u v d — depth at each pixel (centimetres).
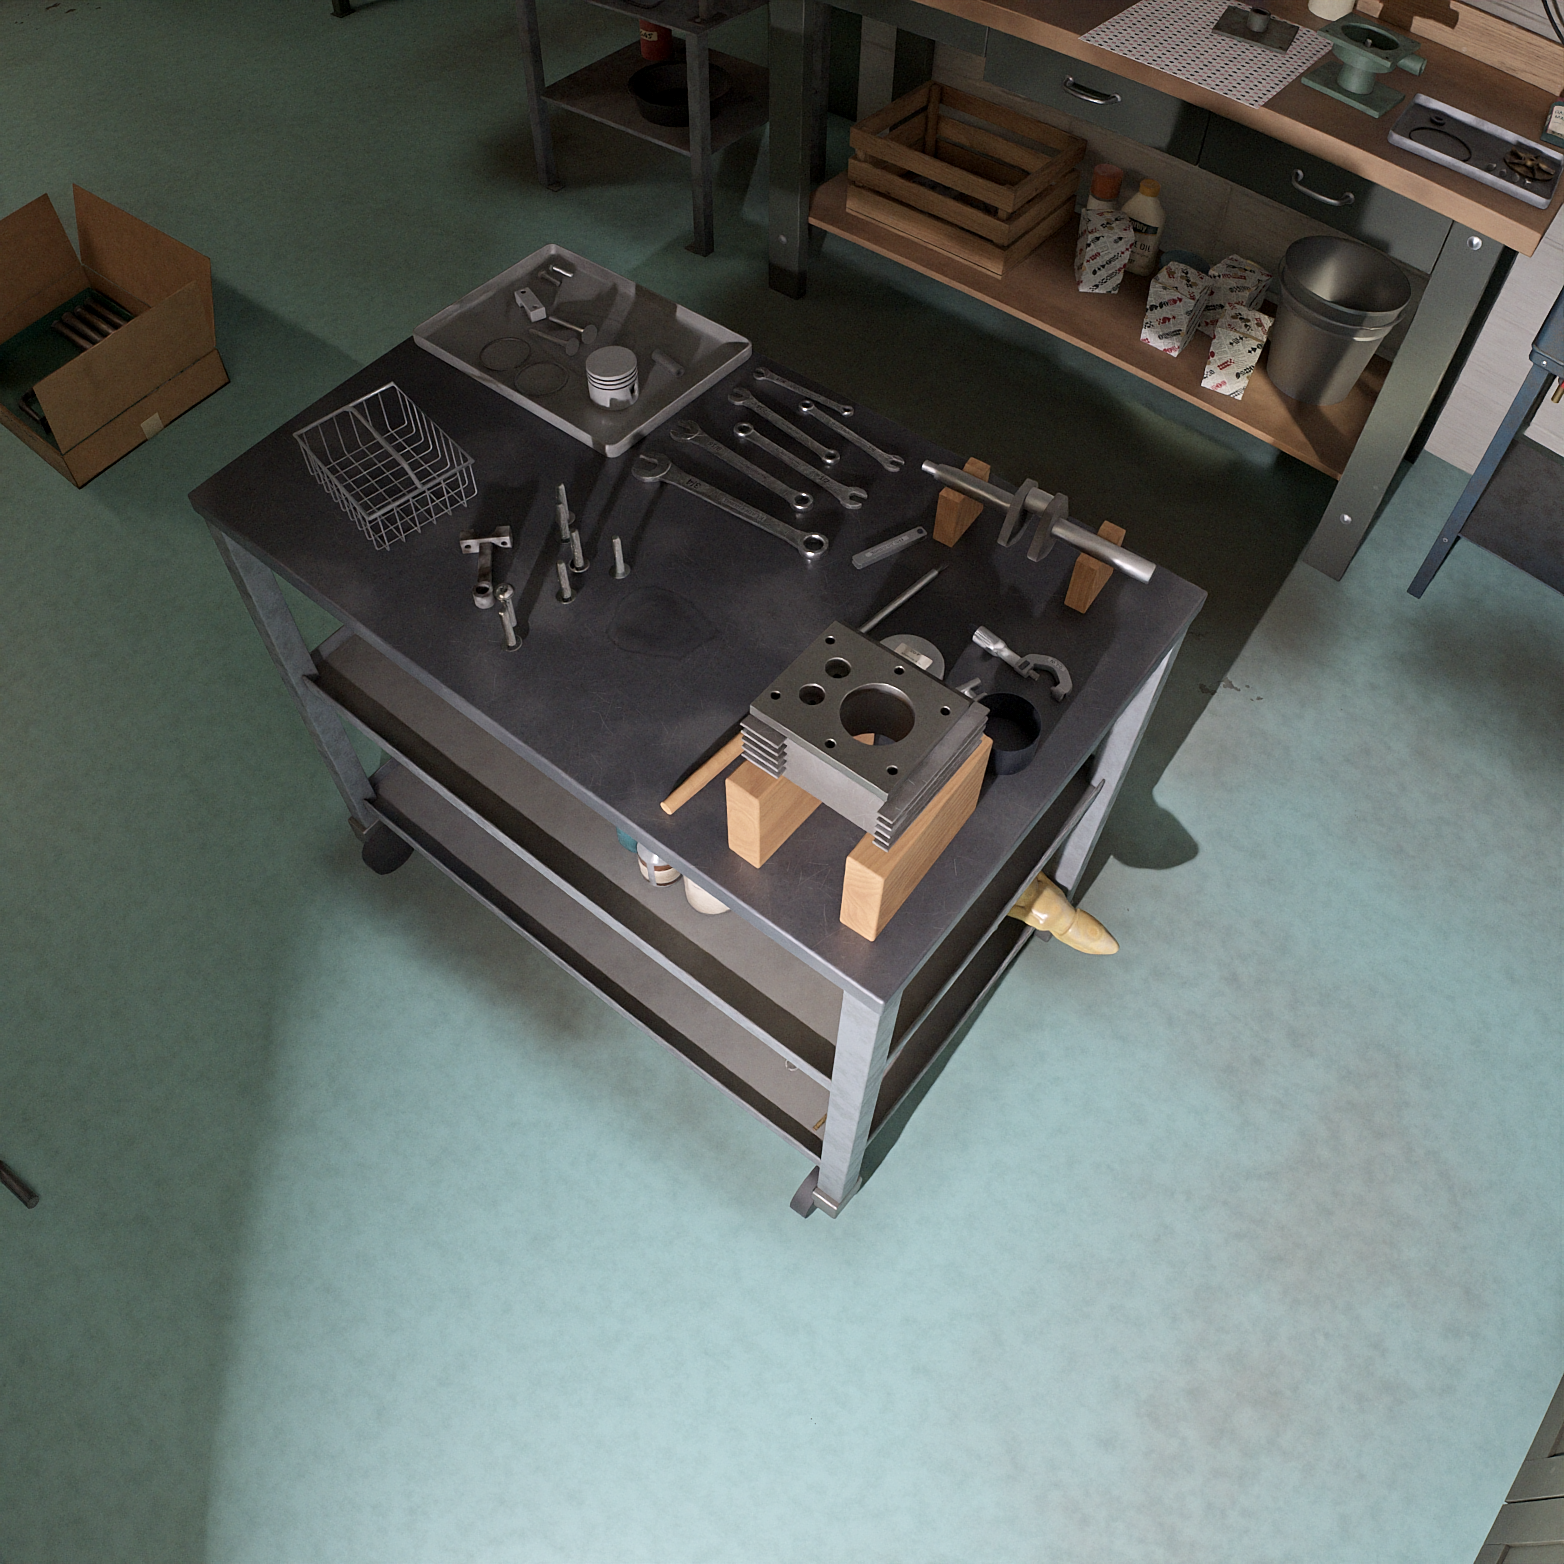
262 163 332.4
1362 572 249.3
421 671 124.6
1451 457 267.6
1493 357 244.1
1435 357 199.6
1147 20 199.9
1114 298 262.0
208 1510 151.6
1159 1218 178.1
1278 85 188.5
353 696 167.7
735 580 131.3
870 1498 156.6
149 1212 174.6
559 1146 183.1
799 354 282.0
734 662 125.4
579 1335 168.0
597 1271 173.1
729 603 129.6
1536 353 192.2
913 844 101.7
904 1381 165.4
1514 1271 172.0
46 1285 167.2
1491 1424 159.5
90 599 240.3
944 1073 190.5
